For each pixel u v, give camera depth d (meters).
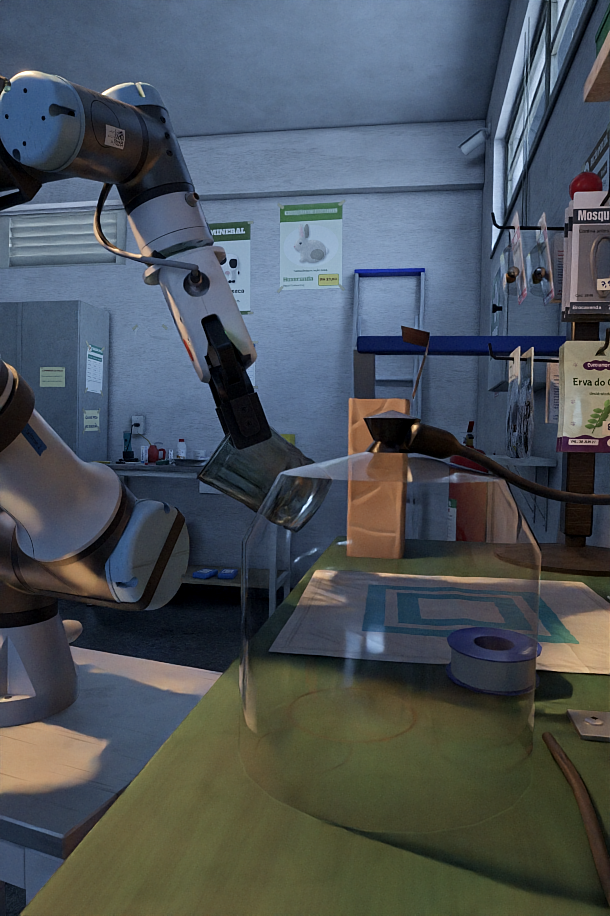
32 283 4.386
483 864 0.210
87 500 0.468
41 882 0.398
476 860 0.212
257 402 0.528
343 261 4.015
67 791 0.442
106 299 4.295
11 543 0.529
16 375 0.412
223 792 0.252
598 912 0.188
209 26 2.933
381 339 1.165
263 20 2.883
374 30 2.938
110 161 0.478
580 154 1.458
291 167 3.954
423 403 3.956
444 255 3.908
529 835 0.227
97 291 4.305
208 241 0.550
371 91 3.476
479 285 3.878
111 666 0.688
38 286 4.379
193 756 0.280
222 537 4.202
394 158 3.845
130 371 4.279
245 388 0.514
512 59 2.619
